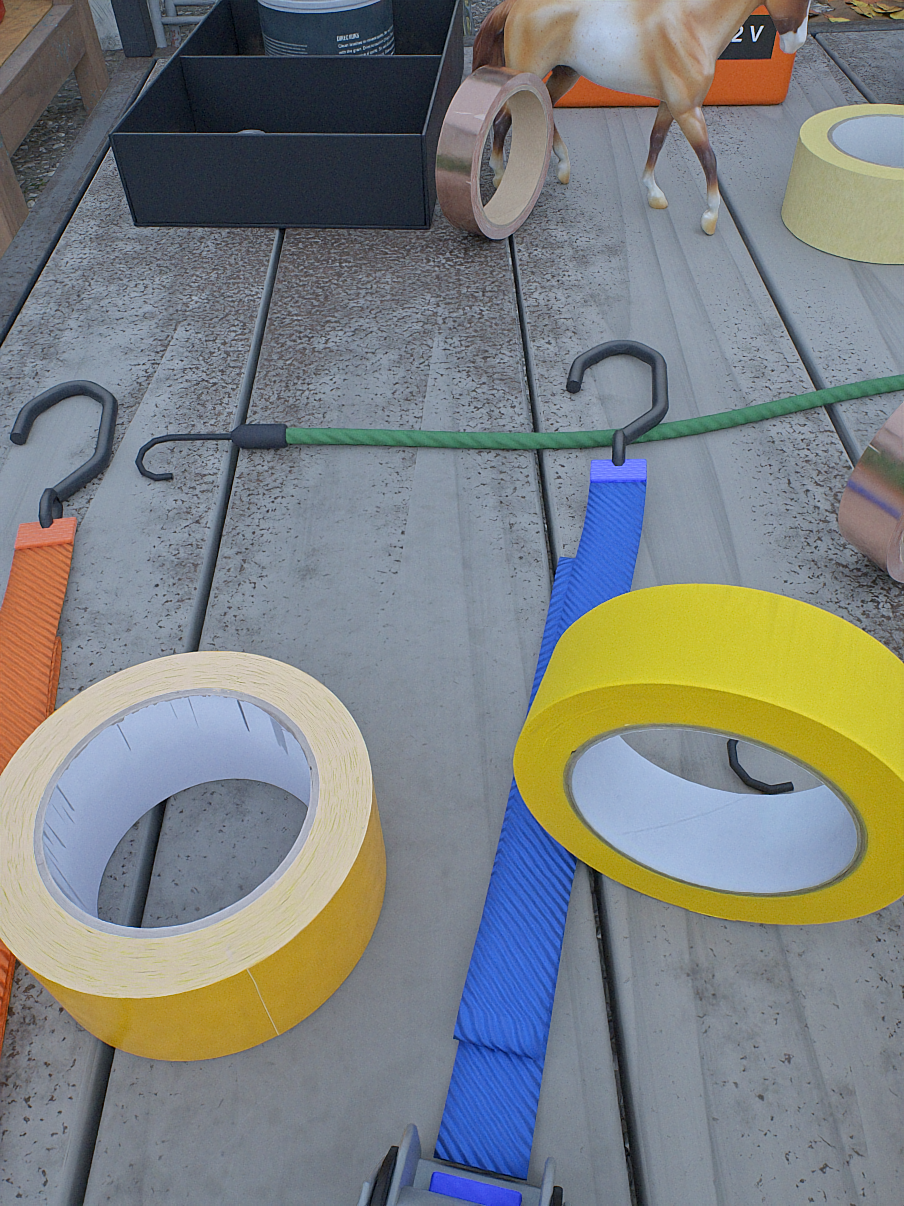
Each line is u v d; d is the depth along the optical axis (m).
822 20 2.006
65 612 0.392
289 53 0.705
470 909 0.300
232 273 0.582
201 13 2.343
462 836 0.317
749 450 0.451
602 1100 0.261
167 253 0.601
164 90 0.662
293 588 0.398
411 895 0.304
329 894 0.251
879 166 0.544
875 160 0.614
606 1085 0.264
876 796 0.225
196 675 0.303
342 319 0.542
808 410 0.472
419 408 0.482
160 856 0.316
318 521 0.426
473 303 0.550
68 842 0.285
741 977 0.283
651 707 0.231
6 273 0.590
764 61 0.713
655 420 0.448
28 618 0.380
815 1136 0.254
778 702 0.215
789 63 0.714
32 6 1.747
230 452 0.465
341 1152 0.255
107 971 0.239
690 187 0.646
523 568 0.402
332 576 0.402
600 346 0.503
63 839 0.281
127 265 0.592
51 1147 0.257
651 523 0.419
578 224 0.614
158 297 0.565
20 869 0.258
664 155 0.683
